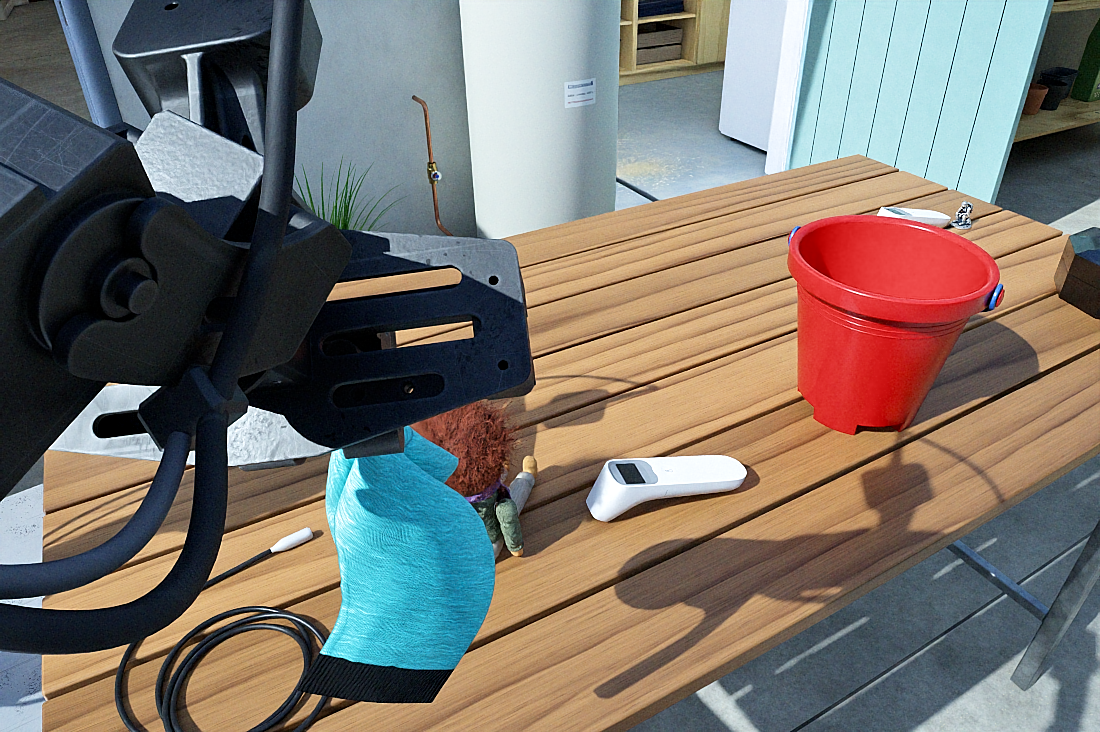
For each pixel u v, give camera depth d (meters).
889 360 0.675
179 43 0.188
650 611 0.579
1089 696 1.302
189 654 0.547
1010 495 0.673
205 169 0.148
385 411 0.207
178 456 0.124
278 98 0.126
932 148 2.716
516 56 2.006
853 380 0.705
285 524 0.663
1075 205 3.170
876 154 2.923
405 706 0.517
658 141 3.934
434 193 2.477
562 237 1.149
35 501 0.811
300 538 0.638
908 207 1.227
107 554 0.098
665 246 1.116
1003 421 0.760
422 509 0.336
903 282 0.779
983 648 1.396
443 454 0.370
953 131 2.626
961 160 2.636
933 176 2.749
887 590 1.518
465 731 0.501
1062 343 0.880
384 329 0.229
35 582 0.088
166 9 0.201
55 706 0.516
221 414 0.131
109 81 1.952
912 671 1.362
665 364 0.859
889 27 2.699
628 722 0.514
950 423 0.761
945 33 2.532
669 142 3.918
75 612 0.088
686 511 0.667
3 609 0.081
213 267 0.124
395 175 2.493
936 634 1.426
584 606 0.585
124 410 0.210
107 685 0.530
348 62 2.243
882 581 0.614
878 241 0.775
